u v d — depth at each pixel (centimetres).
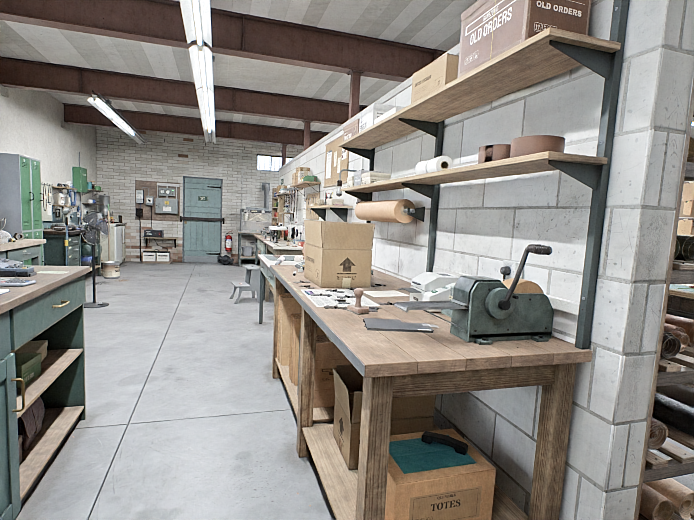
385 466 122.8
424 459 155.5
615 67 127.3
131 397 279.0
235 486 193.9
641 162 122.2
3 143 524.2
